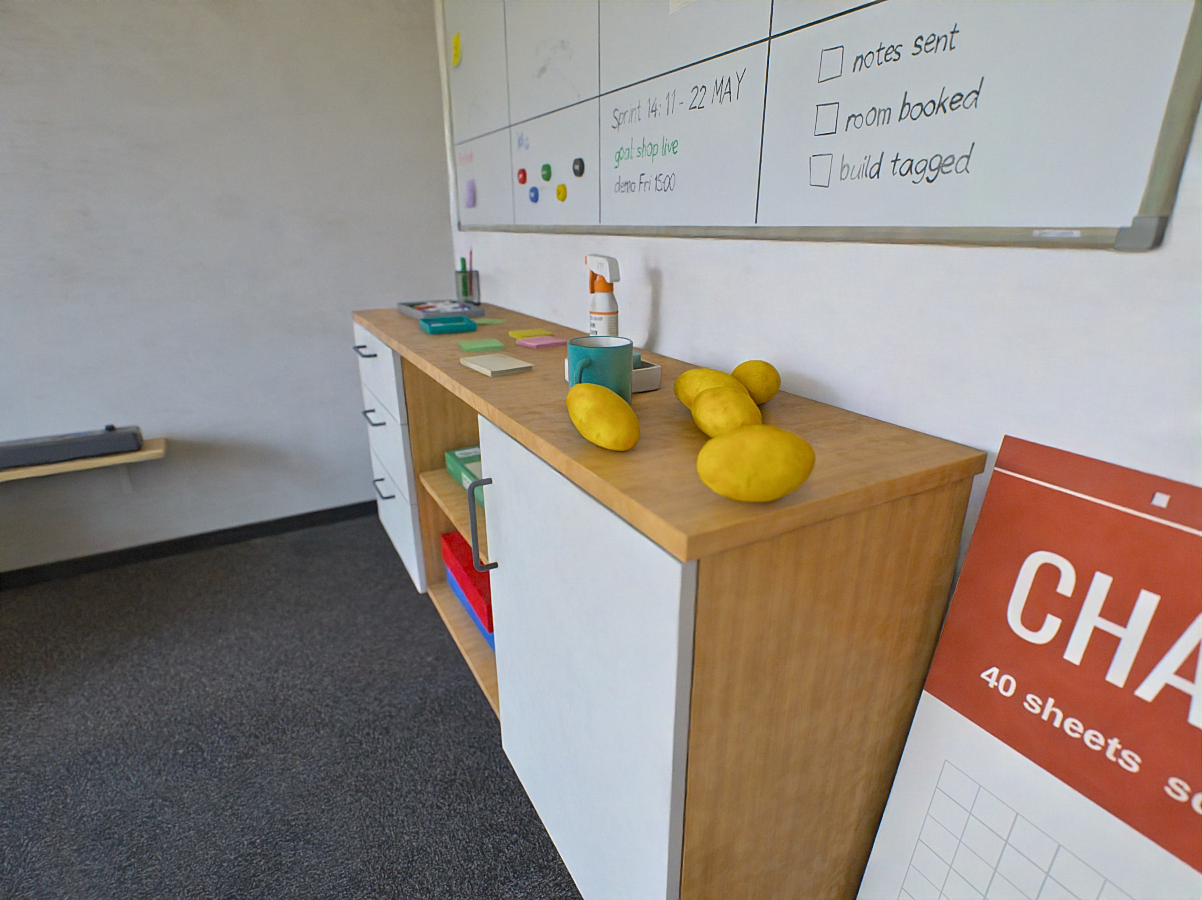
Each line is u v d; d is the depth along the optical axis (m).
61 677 1.533
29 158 1.647
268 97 1.847
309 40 1.852
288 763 1.284
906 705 0.783
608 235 1.316
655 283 1.198
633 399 0.899
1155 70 0.513
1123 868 0.594
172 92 1.742
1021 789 0.670
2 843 1.123
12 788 1.232
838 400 0.869
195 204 1.841
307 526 2.268
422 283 2.210
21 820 1.166
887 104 0.718
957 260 0.693
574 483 0.686
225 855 1.098
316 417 2.177
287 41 1.829
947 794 0.740
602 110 1.229
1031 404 0.653
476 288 1.891
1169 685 0.562
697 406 0.722
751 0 0.862
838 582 0.636
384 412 1.642
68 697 1.468
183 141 1.785
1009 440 0.672
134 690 1.489
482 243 1.972
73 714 1.417
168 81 1.732
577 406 0.687
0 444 1.718
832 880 0.831
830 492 0.588
